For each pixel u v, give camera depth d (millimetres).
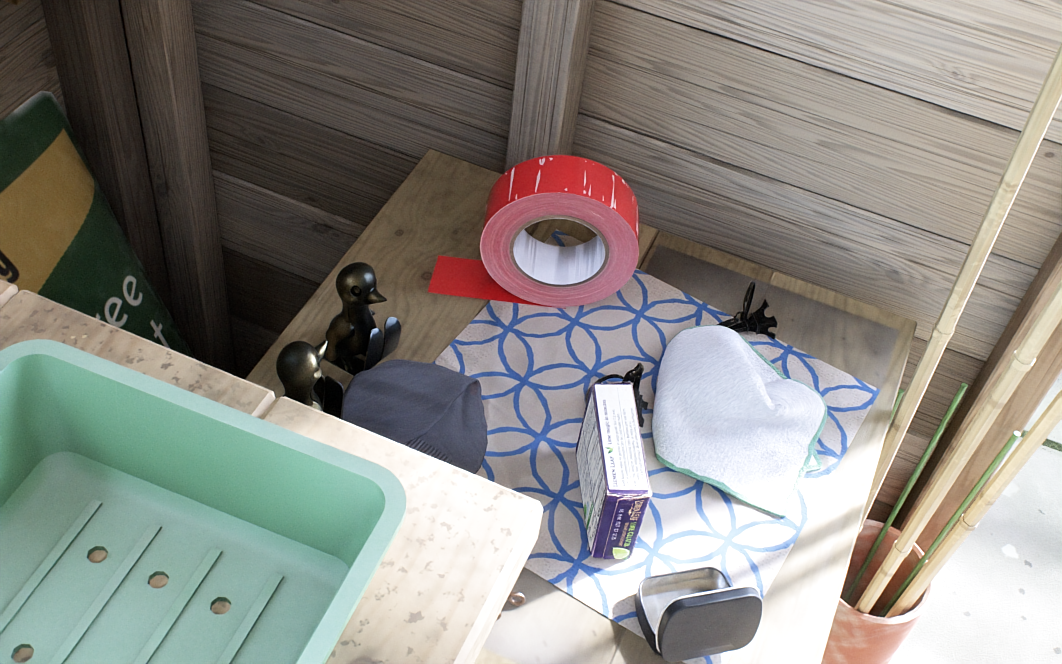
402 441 803
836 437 848
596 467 741
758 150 962
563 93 945
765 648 733
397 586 469
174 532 472
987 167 891
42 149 1076
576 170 840
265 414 520
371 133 1122
